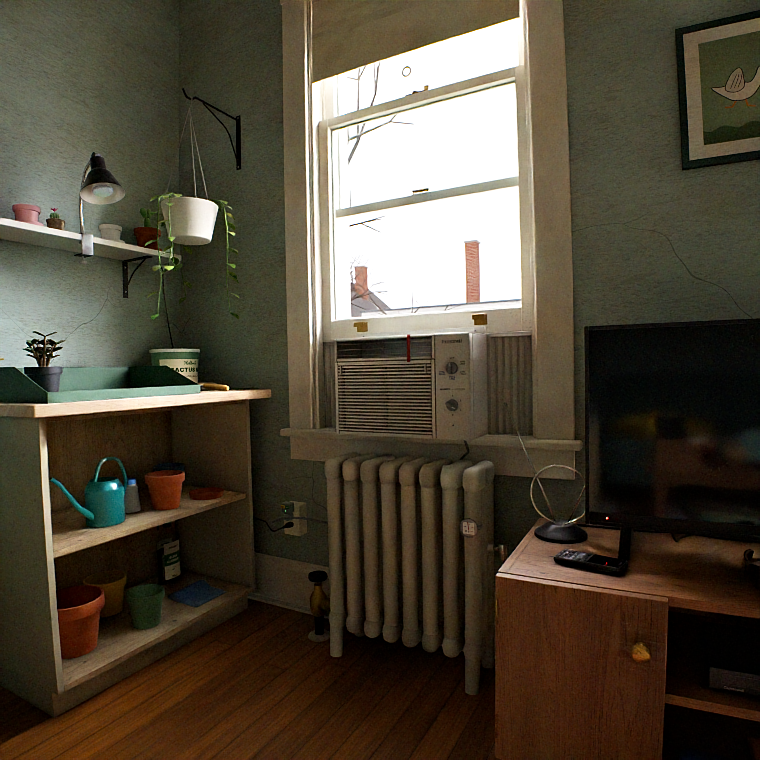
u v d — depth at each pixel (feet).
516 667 3.215
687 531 3.420
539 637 3.142
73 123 5.982
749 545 3.579
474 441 5.277
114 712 4.487
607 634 2.954
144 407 4.880
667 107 4.477
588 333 3.689
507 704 3.249
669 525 3.472
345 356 5.953
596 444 3.691
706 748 3.186
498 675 3.272
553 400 4.997
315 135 6.327
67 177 5.936
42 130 5.661
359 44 5.914
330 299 6.404
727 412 3.298
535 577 3.207
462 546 4.980
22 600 4.497
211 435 6.728
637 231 4.643
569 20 4.830
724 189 4.301
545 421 5.039
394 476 5.091
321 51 6.164
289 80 6.338
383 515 5.131
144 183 6.876
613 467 3.642
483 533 4.872
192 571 7.003
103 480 5.362
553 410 5.000
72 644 4.777
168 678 5.036
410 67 5.612
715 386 3.326
